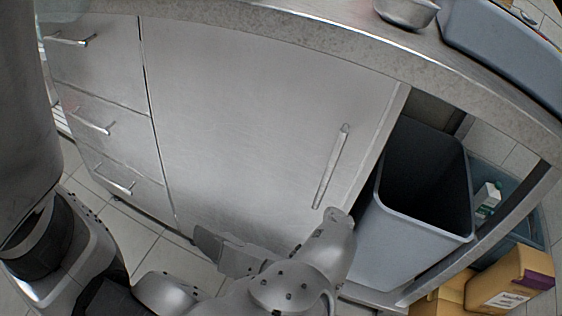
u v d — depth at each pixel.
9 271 0.149
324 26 0.266
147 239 0.989
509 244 0.683
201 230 0.242
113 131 0.630
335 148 0.353
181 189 0.669
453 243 0.504
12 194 0.098
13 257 0.135
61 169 0.139
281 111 0.402
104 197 1.077
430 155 0.786
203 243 0.238
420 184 0.867
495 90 0.232
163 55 0.410
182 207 0.734
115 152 0.698
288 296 0.132
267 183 0.523
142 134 0.583
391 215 0.524
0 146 0.073
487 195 0.834
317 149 0.423
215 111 0.452
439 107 0.834
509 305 0.589
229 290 0.143
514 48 0.235
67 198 0.217
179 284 0.256
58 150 0.130
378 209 0.536
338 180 0.448
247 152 0.488
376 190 0.545
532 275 0.474
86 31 0.432
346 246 0.205
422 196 0.876
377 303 0.753
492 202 0.837
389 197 0.955
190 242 1.007
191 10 0.306
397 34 0.273
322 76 0.340
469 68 0.256
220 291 0.904
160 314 0.214
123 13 0.340
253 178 0.529
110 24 0.401
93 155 0.785
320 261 0.189
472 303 0.655
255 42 0.341
